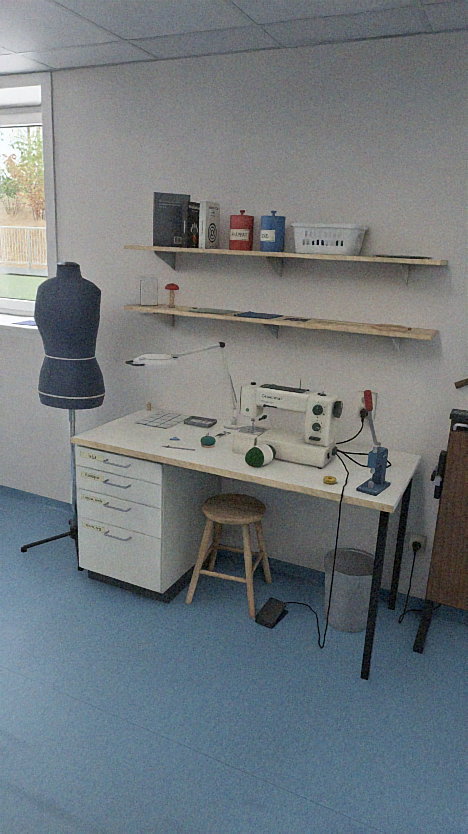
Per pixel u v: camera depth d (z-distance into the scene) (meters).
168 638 2.513
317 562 2.974
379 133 2.414
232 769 1.897
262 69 2.555
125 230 3.022
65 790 1.798
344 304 2.629
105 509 2.700
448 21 2.141
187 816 1.734
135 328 3.128
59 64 2.887
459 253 2.386
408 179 2.405
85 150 3.018
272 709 2.152
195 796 1.798
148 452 2.505
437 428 2.576
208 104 2.691
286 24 2.240
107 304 3.170
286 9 2.100
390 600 2.779
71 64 2.878
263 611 2.658
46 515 3.579
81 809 1.740
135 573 2.708
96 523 2.743
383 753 1.984
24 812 1.723
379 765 1.937
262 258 2.744
